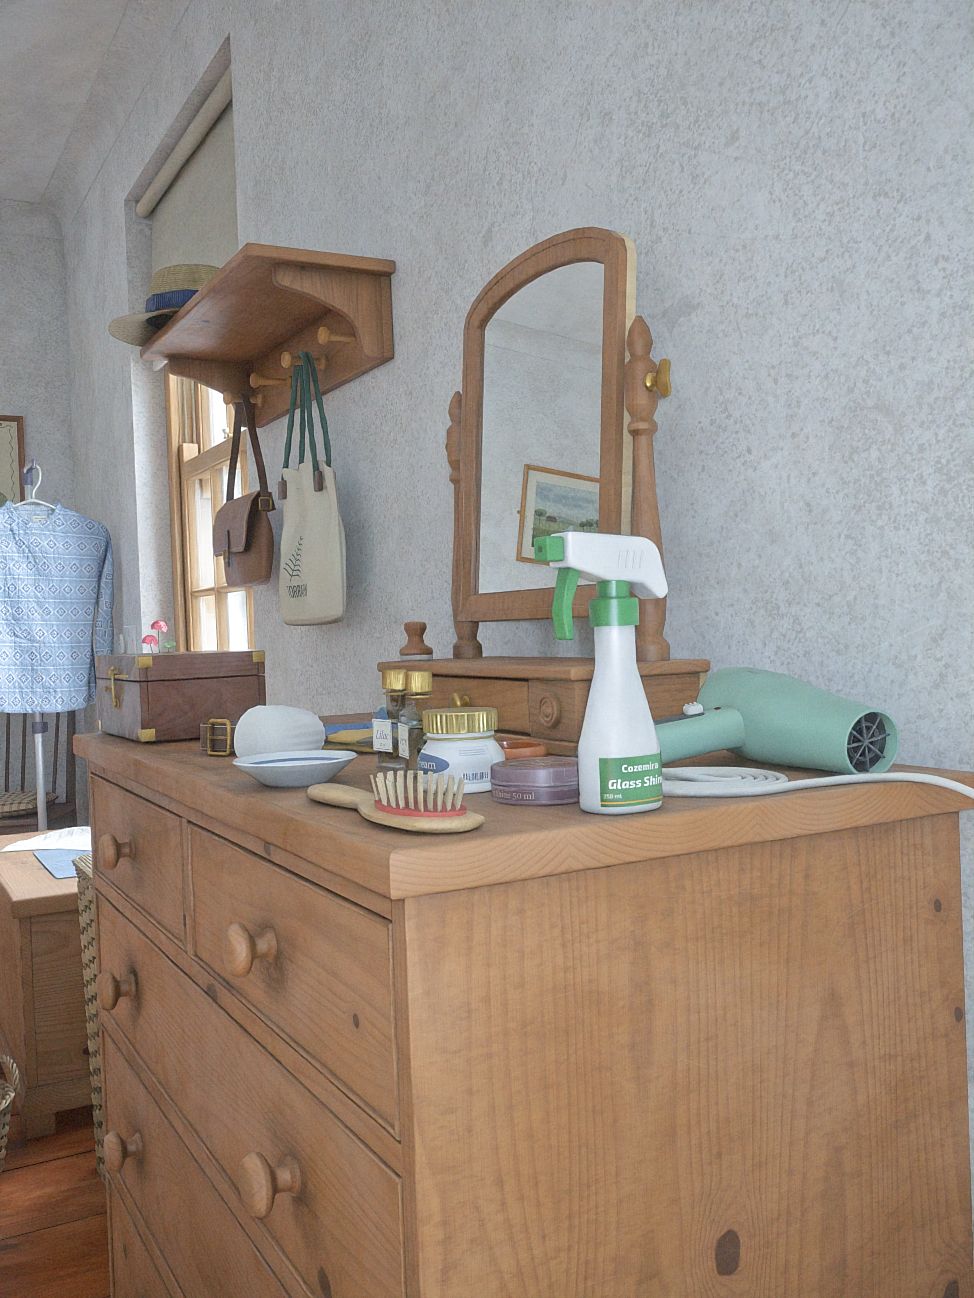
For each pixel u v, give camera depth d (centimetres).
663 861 78.6
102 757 142.3
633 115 130.4
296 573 207.3
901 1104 89.0
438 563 177.3
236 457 245.2
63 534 370.0
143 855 132.4
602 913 76.2
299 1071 87.6
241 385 243.7
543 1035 74.1
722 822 79.1
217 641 323.4
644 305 130.1
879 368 101.3
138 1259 144.1
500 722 123.0
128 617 370.3
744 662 118.0
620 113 132.5
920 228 96.9
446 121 169.4
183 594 350.0
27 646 365.0
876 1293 87.6
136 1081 140.8
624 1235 76.9
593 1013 75.9
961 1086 92.1
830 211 105.5
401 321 185.3
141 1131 139.5
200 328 215.4
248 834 96.4
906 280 98.4
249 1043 99.3
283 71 227.6
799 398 109.8
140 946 135.8
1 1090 237.9
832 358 106.0
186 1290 122.7
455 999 71.2
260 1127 97.5
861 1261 86.9
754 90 113.4
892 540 100.8
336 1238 82.7
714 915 80.6
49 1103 246.9
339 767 97.7
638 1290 77.4
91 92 345.0
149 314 214.8
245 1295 103.4
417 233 179.1
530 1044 73.6
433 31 171.8
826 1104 85.4
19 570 364.0
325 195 211.2
